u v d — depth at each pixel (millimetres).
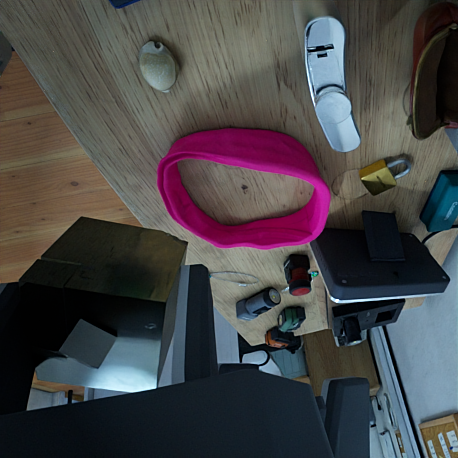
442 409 946
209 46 216
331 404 112
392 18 245
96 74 198
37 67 175
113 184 278
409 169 391
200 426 57
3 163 876
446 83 288
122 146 251
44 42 166
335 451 106
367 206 442
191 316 91
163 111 242
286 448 62
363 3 228
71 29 168
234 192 343
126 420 53
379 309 691
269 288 536
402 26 253
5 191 955
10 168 902
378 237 441
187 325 87
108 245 98
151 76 200
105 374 93
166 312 95
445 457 972
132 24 183
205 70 229
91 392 1171
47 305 76
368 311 679
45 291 74
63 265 82
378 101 308
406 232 534
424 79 234
